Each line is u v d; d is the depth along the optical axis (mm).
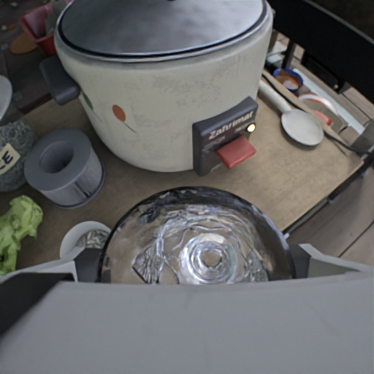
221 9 223
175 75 212
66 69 247
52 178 323
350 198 961
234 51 214
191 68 210
